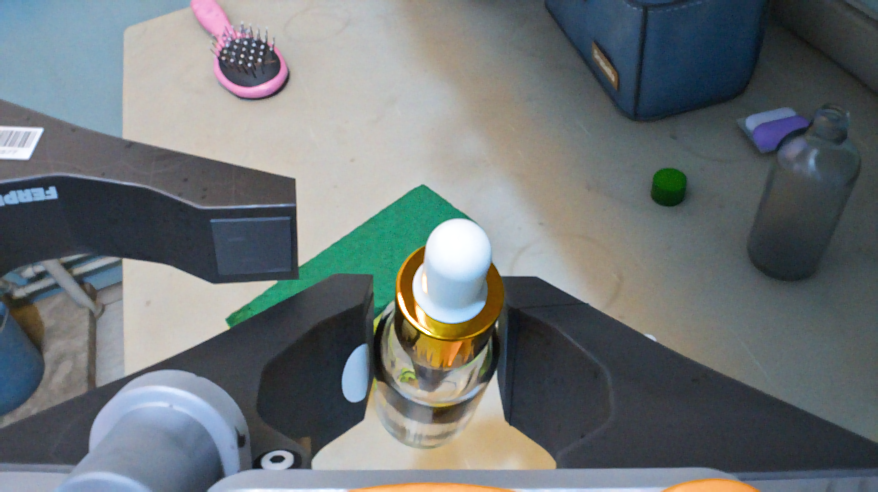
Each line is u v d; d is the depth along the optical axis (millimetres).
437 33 627
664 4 423
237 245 146
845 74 508
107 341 1559
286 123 563
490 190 475
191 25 705
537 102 536
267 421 101
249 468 71
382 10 670
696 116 498
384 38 634
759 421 85
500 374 141
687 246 417
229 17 705
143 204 142
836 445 78
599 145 491
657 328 381
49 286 1614
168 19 723
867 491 71
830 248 401
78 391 1423
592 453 77
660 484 52
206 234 142
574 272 415
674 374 99
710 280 398
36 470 71
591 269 415
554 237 437
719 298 389
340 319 123
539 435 125
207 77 630
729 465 75
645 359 104
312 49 638
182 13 728
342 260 392
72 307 1593
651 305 392
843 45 502
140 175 140
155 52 677
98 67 1299
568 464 75
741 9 442
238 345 107
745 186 445
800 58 529
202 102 602
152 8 1262
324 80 599
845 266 391
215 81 623
